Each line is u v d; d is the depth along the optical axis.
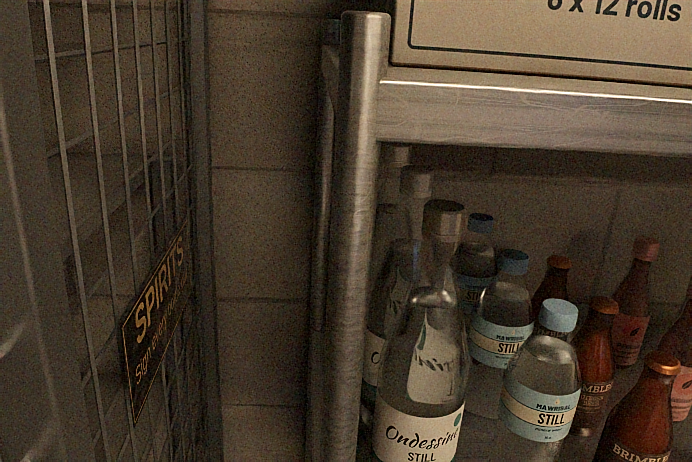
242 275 0.775
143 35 0.646
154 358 0.440
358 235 0.282
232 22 0.648
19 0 0.156
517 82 0.283
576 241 0.793
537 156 0.740
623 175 0.759
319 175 0.698
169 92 0.518
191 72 0.608
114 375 0.805
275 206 0.740
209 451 0.812
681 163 0.759
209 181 0.689
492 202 0.760
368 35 0.245
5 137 0.154
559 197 0.765
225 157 0.710
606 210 0.778
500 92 0.262
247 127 0.697
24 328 0.177
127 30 0.643
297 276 0.781
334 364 0.313
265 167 0.719
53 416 0.191
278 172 0.724
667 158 0.754
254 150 0.709
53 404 0.190
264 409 0.867
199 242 0.713
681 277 0.831
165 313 0.474
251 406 0.864
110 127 0.684
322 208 0.713
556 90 0.264
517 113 0.266
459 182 0.745
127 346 0.369
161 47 0.653
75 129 0.681
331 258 0.293
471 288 0.641
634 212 0.783
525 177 0.750
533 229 0.781
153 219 0.734
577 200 0.768
